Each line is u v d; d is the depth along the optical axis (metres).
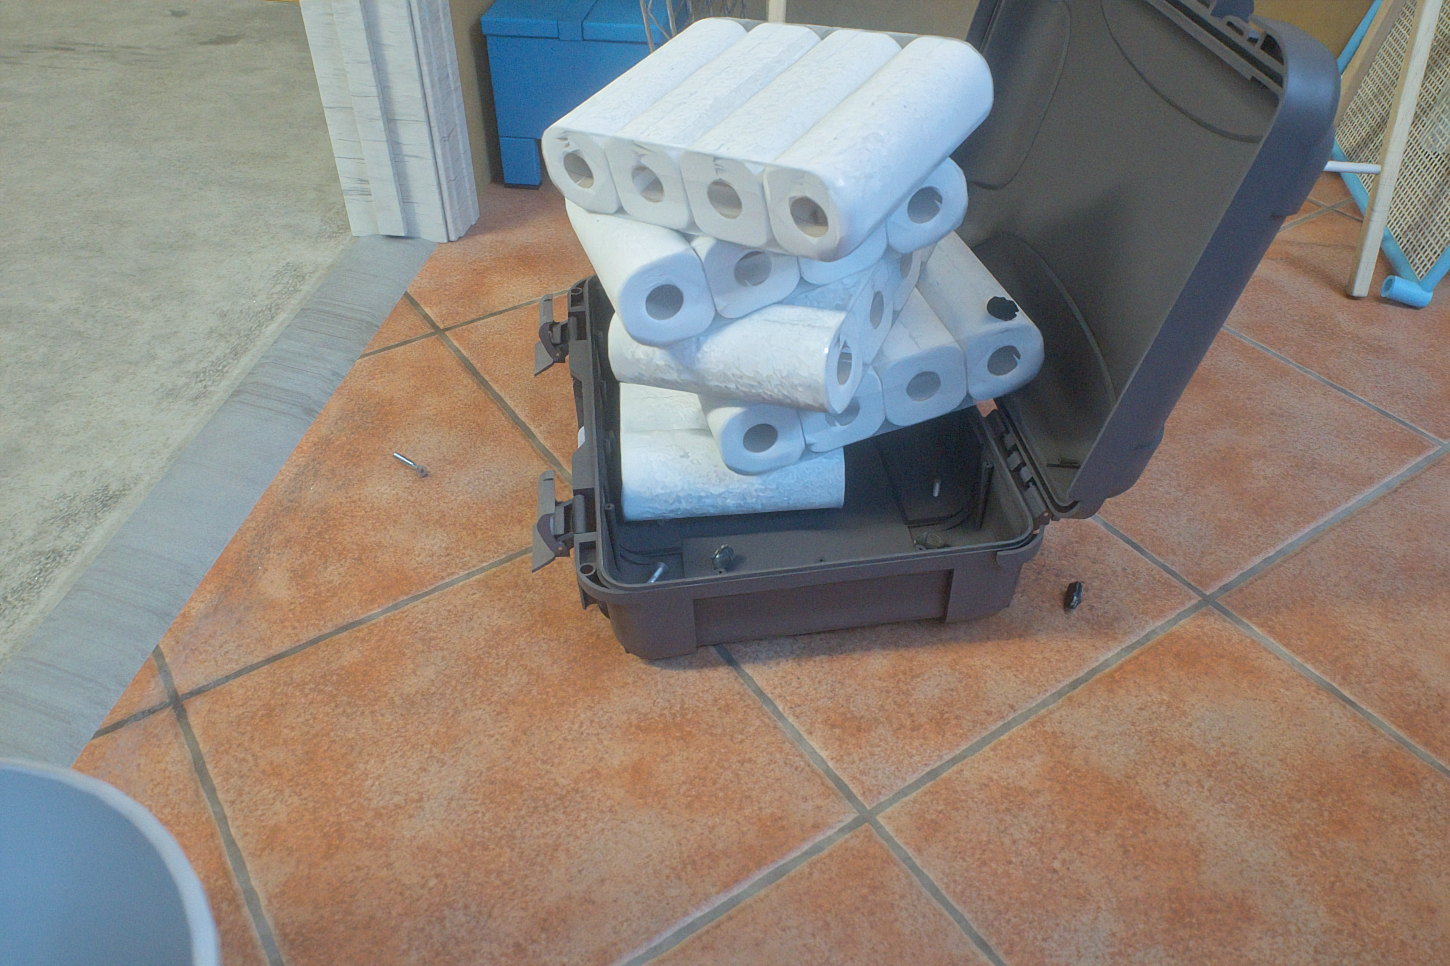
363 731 0.803
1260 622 0.894
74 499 0.991
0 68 1.782
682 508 0.917
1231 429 1.089
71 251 1.332
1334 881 0.721
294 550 0.945
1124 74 0.882
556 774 0.777
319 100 1.696
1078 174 0.933
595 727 0.808
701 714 0.818
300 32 1.926
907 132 0.708
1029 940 0.688
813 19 1.706
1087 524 0.981
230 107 1.671
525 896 0.707
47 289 1.265
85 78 1.753
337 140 1.289
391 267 1.300
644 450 0.910
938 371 0.868
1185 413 1.108
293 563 0.933
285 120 1.636
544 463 1.037
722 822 0.749
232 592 0.906
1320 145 0.626
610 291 0.788
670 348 0.824
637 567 0.925
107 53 1.838
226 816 0.748
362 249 1.332
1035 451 0.852
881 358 0.863
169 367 1.149
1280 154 0.623
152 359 1.160
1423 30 1.171
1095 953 0.682
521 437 1.067
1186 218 0.786
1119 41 0.889
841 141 0.690
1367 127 1.503
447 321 1.223
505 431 1.074
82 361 1.156
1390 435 1.084
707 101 0.771
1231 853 0.735
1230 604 0.909
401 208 1.326
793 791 0.768
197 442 1.051
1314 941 0.690
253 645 0.864
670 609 0.799
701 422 0.949
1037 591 0.918
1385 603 0.911
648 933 0.689
